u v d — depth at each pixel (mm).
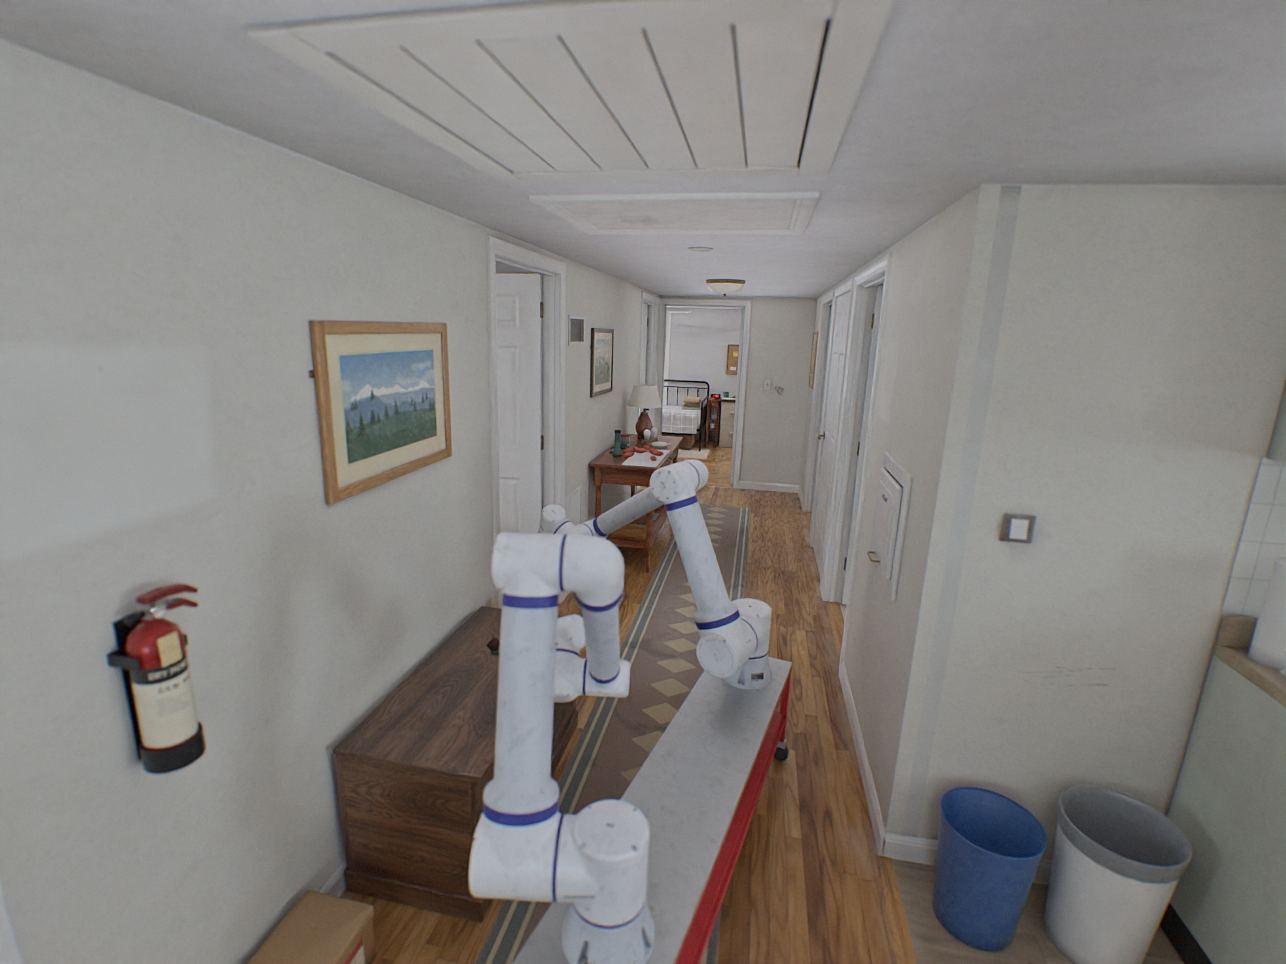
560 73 980
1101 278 1598
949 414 1746
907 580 2058
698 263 3647
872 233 2416
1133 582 1743
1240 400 1593
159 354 1198
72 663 1077
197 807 1357
